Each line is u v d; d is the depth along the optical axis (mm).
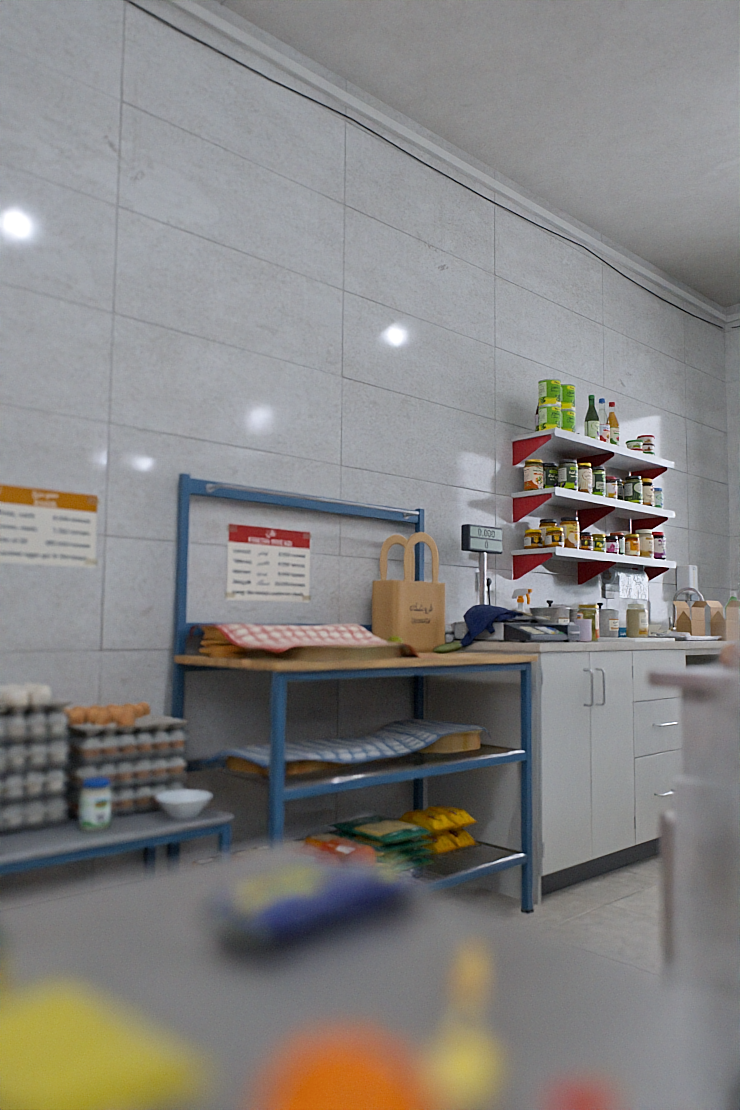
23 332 2266
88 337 2393
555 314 4027
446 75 3119
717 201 4016
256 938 530
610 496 3887
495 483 3638
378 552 3131
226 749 2422
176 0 2627
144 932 575
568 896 2919
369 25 2863
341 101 3108
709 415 5114
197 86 2693
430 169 3457
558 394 3637
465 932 582
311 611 2896
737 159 3655
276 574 2800
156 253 2558
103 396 2414
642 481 4121
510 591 3668
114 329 2449
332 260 3053
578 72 3094
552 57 3014
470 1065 401
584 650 3053
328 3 2764
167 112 2611
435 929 587
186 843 2517
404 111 3340
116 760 2155
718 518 5121
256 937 531
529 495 3626
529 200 3886
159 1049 408
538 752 2864
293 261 2927
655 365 4680
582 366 4165
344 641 2488
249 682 2704
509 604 3657
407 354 3300
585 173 3781
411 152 3381
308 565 2896
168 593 2522
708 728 1453
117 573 2413
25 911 614
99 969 513
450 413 3459
